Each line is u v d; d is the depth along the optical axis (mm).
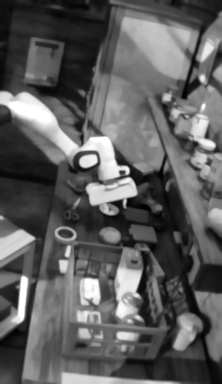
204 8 2121
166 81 2226
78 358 1231
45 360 1197
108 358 1234
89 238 1797
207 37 1906
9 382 1977
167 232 1969
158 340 1203
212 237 1076
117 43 2109
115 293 1489
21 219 3260
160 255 1797
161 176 2573
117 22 2041
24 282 2072
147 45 2118
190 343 1378
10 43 3164
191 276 1072
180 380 1229
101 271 1623
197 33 2077
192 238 1086
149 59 2159
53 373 1161
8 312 2161
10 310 2171
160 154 2449
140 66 2178
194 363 1301
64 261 1624
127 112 2316
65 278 1530
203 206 1215
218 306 1394
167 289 1591
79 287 1508
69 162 1687
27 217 3300
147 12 2017
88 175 2302
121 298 1344
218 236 1087
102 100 2265
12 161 3728
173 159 1476
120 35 2086
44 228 3221
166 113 1951
